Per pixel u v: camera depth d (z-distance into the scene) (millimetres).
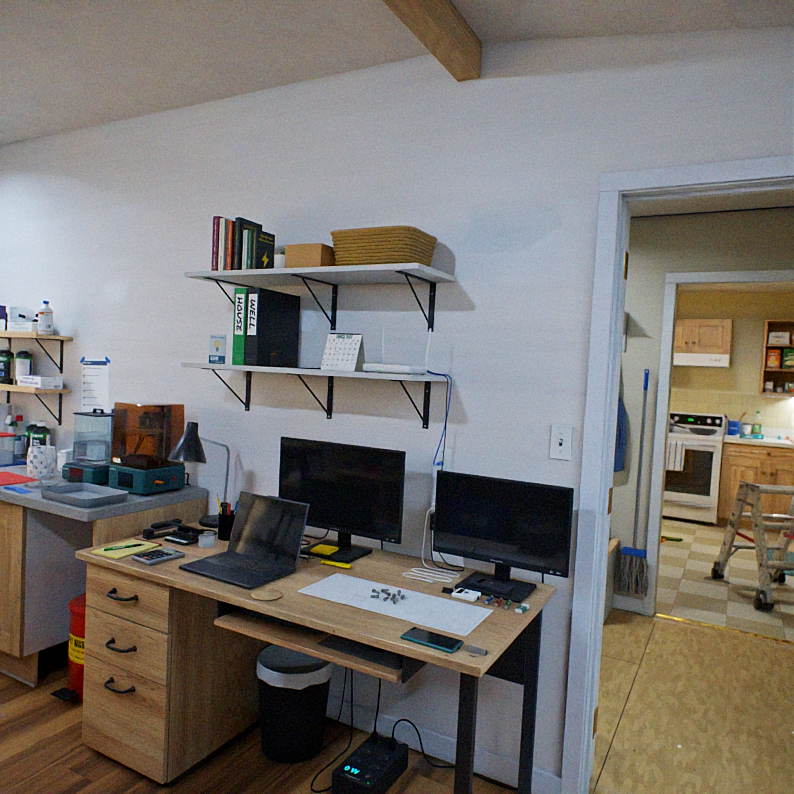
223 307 2822
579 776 2085
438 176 2307
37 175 3459
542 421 2138
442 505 2126
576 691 2083
